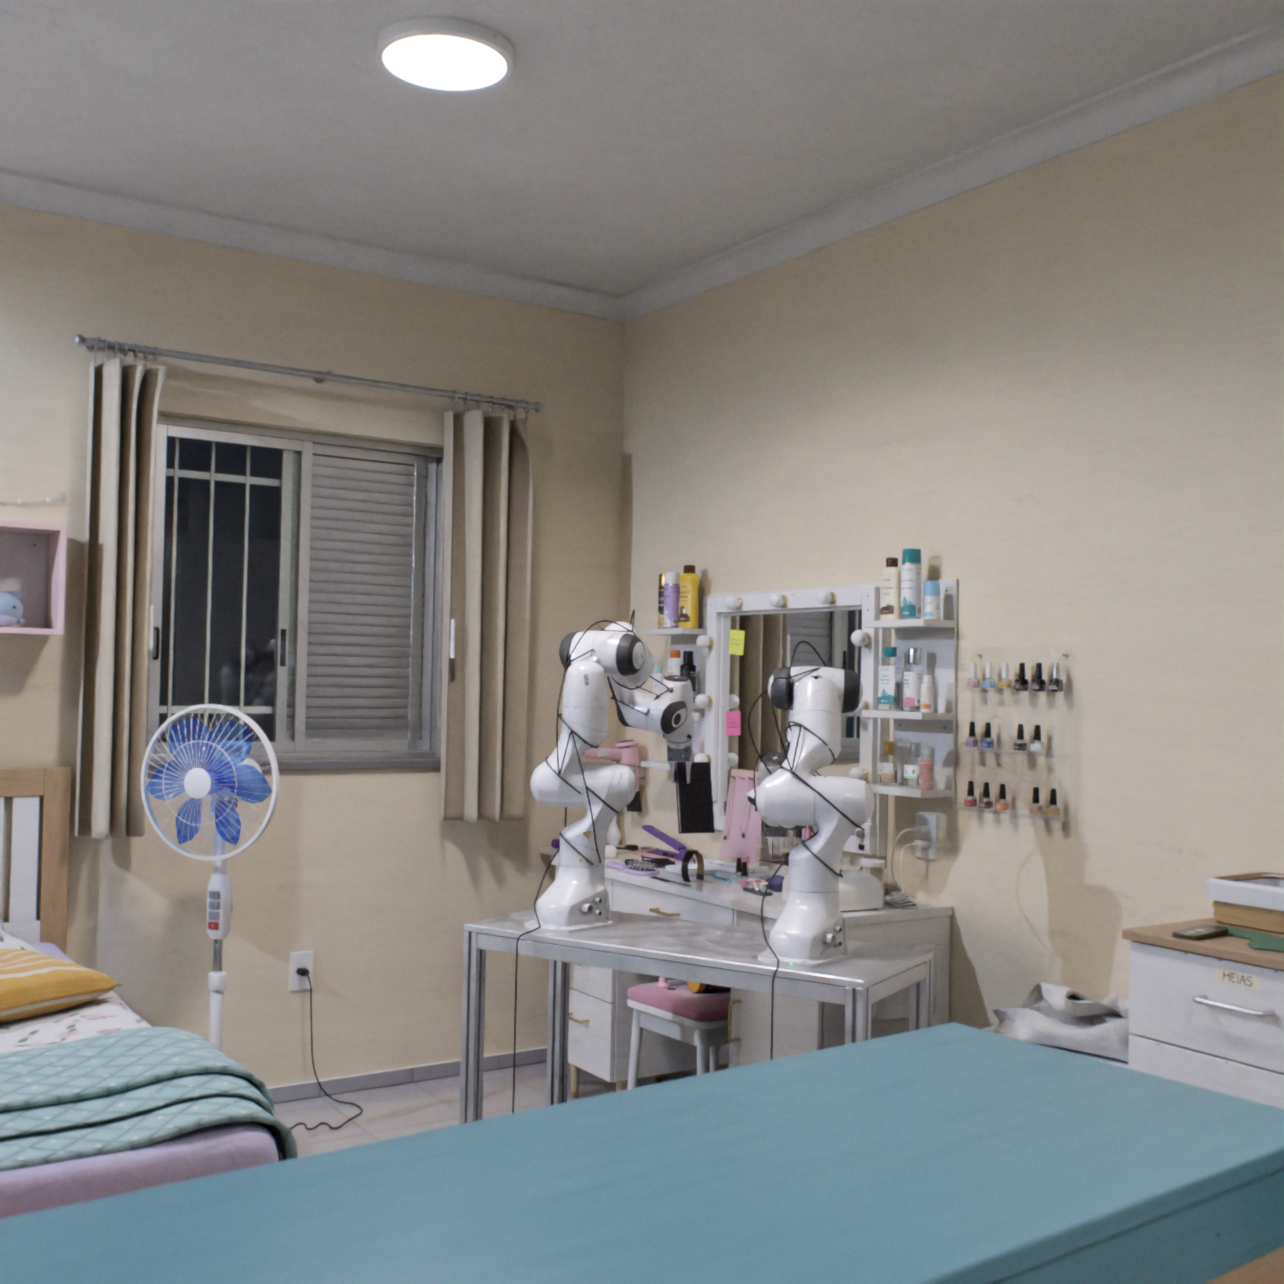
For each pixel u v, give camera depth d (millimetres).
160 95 3293
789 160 3620
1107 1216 1221
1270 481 2873
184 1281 1047
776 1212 1208
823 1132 1428
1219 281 2987
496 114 3364
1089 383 3267
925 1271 1092
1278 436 2861
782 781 3000
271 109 3362
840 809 2962
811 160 3617
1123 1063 2760
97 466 3937
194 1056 2541
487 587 4571
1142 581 3127
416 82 3117
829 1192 1259
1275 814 2841
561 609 4841
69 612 3946
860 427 3931
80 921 3955
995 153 3490
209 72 3162
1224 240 2980
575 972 4284
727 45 2976
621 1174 1294
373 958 4445
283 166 3737
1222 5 2760
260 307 4260
